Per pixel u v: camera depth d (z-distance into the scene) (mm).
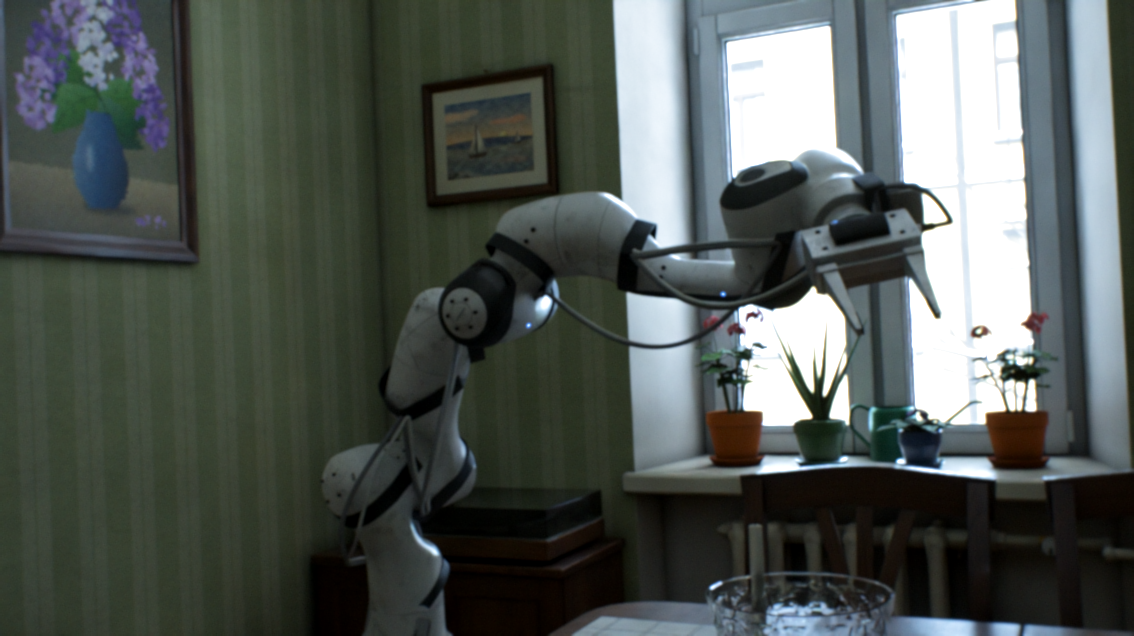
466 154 3011
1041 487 2368
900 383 2898
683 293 1433
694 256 3148
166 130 2405
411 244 3098
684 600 2903
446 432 1603
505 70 2969
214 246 2535
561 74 2897
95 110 2232
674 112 3086
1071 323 2741
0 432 2011
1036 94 2756
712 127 3116
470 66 3015
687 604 1796
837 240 1186
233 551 2543
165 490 2365
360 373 3025
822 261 1180
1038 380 2766
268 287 2697
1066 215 2746
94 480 2197
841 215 1233
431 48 3068
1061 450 2734
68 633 2124
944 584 2513
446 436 1607
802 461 2729
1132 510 1687
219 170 2562
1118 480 1693
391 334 3127
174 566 2378
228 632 2516
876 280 1192
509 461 2966
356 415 2999
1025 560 2548
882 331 2917
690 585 2895
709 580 2873
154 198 2364
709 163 3120
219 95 2573
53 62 2145
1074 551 1689
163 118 2399
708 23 3120
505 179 2961
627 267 1420
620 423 2828
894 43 2914
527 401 2942
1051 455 2762
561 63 2897
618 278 1440
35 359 2086
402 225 3110
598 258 1421
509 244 1457
